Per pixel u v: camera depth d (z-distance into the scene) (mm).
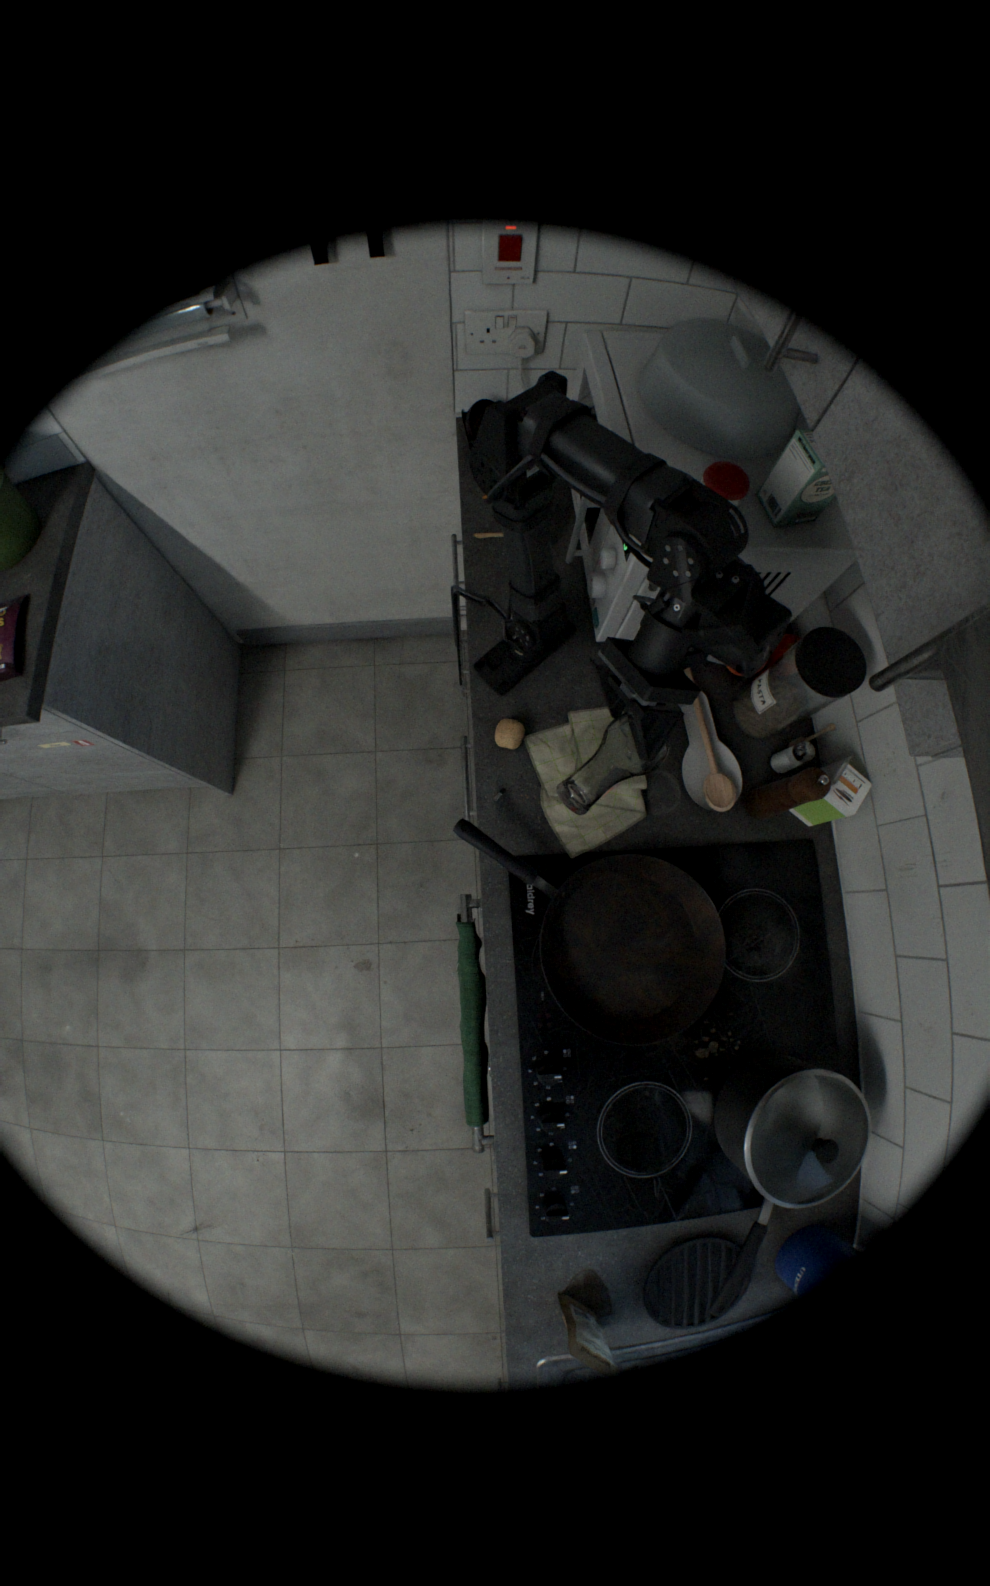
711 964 759
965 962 571
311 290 721
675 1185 723
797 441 557
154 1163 1524
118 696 1157
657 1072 758
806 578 714
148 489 1120
